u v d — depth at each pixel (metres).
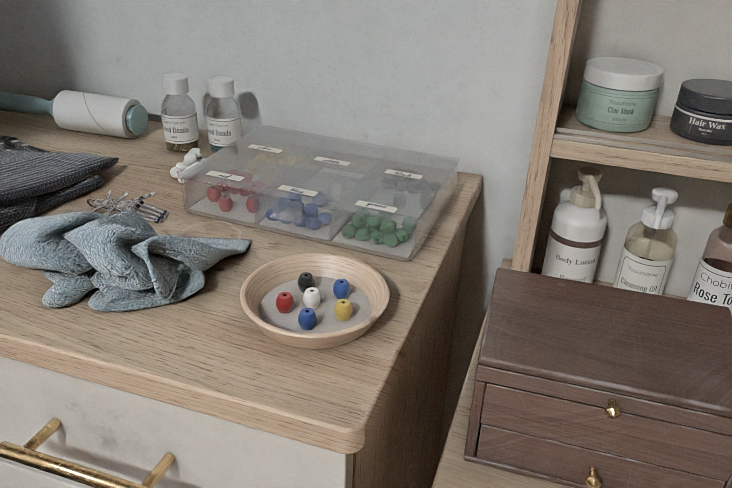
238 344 0.503
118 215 0.539
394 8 0.757
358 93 0.819
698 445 0.480
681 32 0.660
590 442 0.506
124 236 0.515
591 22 0.682
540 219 0.797
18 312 0.529
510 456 0.535
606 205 0.765
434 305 0.712
